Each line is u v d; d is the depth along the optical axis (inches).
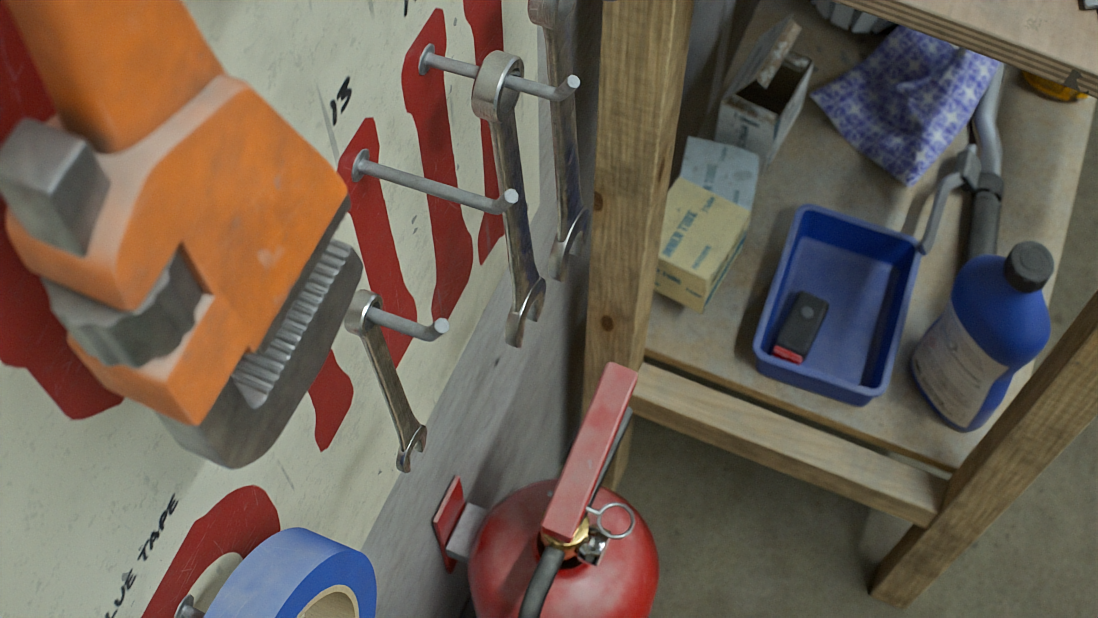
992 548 54.87
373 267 21.12
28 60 10.44
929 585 50.00
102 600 15.65
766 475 56.73
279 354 13.30
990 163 48.96
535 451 48.96
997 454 38.42
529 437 46.51
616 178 34.60
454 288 26.36
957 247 48.72
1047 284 47.90
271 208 11.13
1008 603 53.62
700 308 44.39
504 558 35.52
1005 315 38.54
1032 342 38.59
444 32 20.15
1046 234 49.00
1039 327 38.45
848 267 48.16
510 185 21.65
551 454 53.16
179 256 10.07
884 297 47.53
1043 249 37.37
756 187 50.06
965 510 42.72
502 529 36.02
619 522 36.06
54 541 13.93
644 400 46.64
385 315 17.33
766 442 45.64
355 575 19.65
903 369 46.20
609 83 31.10
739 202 46.93
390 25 17.99
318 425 21.34
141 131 9.20
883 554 54.85
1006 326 38.66
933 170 50.47
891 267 48.08
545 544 33.72
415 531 34.67
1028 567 54.39
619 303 40.69
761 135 48.27
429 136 21.36
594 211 36.56
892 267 48.07
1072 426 35.11
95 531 14.84
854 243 47.92
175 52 9.24
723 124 48.97
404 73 19.18
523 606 32.93
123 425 14.64
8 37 10.05
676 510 55.98
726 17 55.08
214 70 9.91
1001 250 48.65
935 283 47.94
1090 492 56.04
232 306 11.06
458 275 26.29
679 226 43.67
